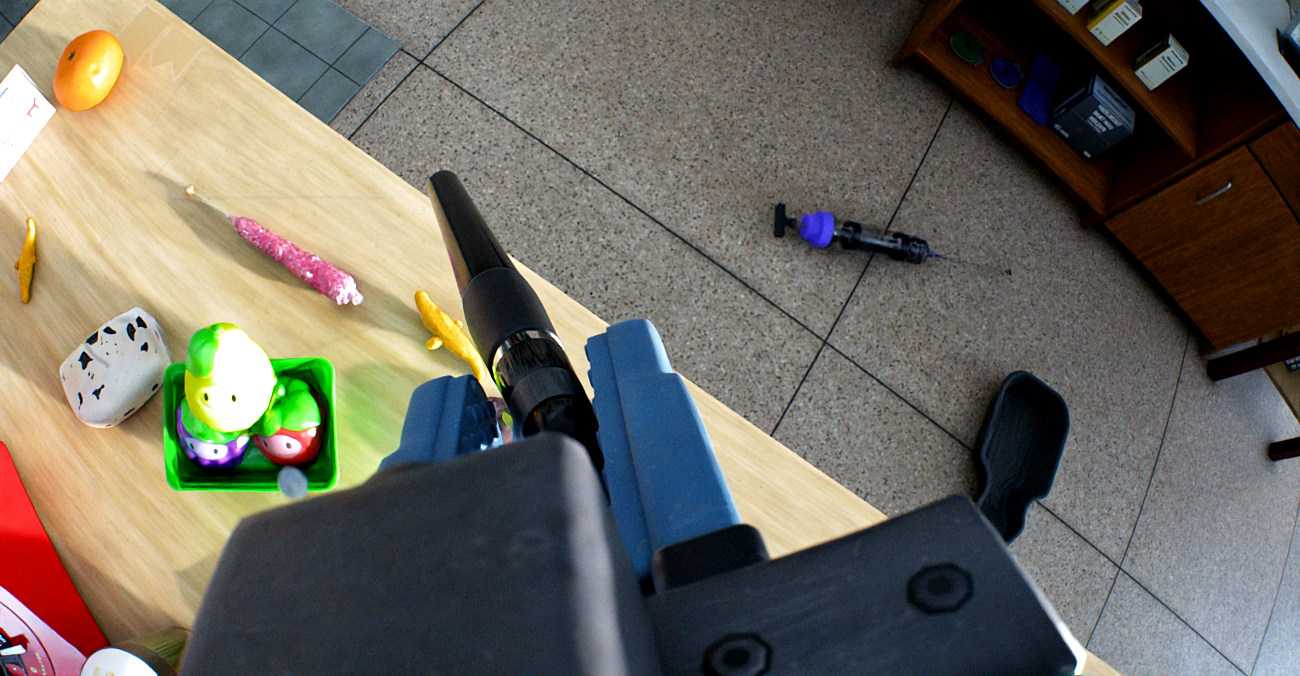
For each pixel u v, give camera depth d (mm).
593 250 1418
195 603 387
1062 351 1635
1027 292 1646
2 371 374
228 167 456
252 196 457
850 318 1513
